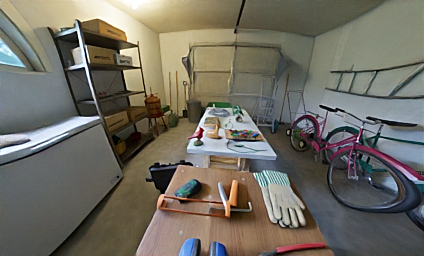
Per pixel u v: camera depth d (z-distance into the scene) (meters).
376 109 1.166
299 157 1.778
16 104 0.702
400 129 0.985
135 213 0.989
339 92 1.758
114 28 1.177
